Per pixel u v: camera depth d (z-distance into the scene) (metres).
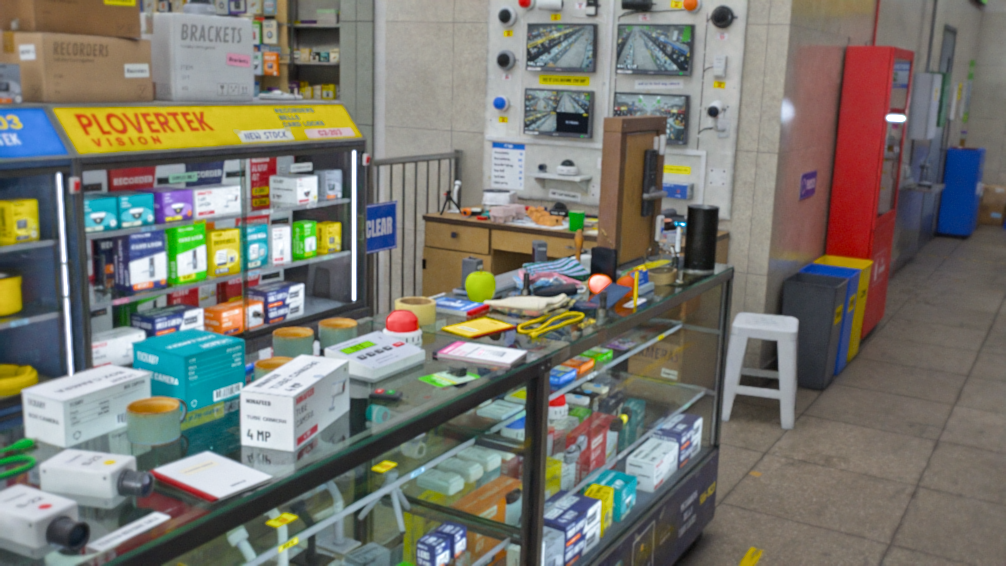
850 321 5.441
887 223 6.150
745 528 3.503
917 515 3.660
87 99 3.020
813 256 5.741
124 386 1.615
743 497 3.762
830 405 4.875
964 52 10.570
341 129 3.803
